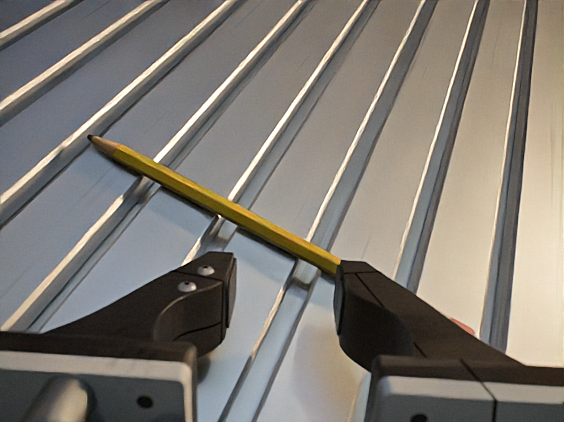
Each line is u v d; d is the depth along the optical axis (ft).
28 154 0.633
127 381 0.258
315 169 0.711
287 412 0.483
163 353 0.276
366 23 1.019
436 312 0.404
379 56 0.943
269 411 0.480
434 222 0.685
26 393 0.263
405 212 0.687
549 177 0.796
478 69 0.978
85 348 0.276
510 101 0.923
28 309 0.511
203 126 0.784
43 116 0.681
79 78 0.746
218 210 0.608
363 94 0.852
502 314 0.617
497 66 0.999
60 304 0.515
